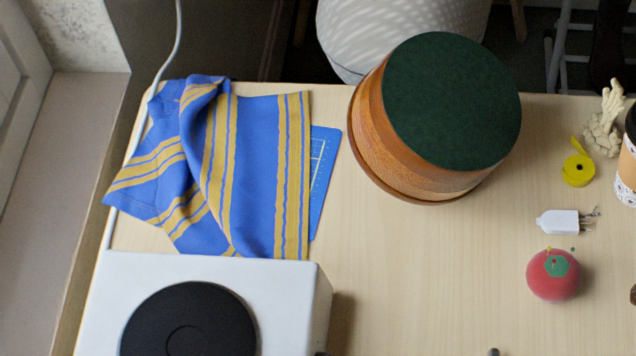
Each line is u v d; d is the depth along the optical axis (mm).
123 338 851
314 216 1034
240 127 1092
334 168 1076
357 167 1078
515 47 2400
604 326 963
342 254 1008
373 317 964
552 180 1073
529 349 946
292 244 1010
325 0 1193
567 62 2374
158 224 1022
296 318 881
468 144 952
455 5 1157
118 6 1154
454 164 936
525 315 969
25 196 1098
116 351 850
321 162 1078
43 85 1189
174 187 1030
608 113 1058
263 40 2151
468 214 1043
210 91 1096
